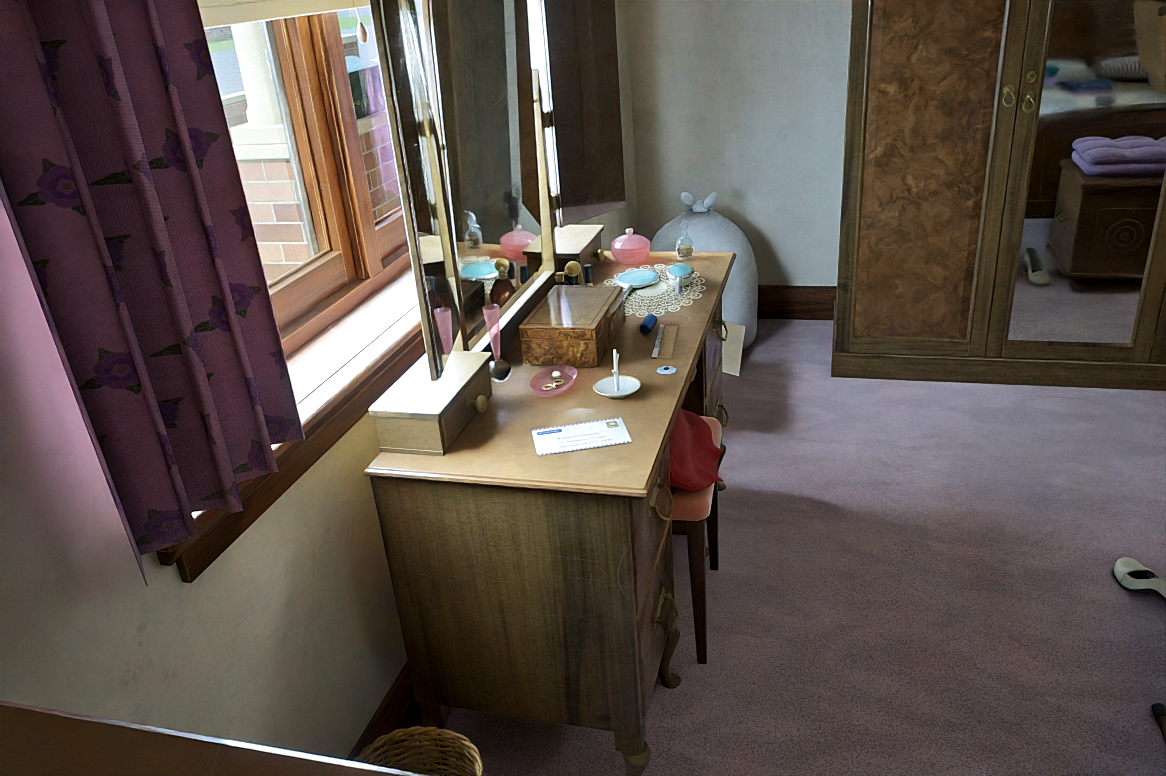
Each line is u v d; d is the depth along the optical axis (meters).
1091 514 2.480
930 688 1.951
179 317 1.018
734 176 3.756
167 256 0.990
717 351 2.426
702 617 2.010
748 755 1.825
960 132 2.909
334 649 1.642
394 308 1.882
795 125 3.605
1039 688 1.928
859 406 3.157
